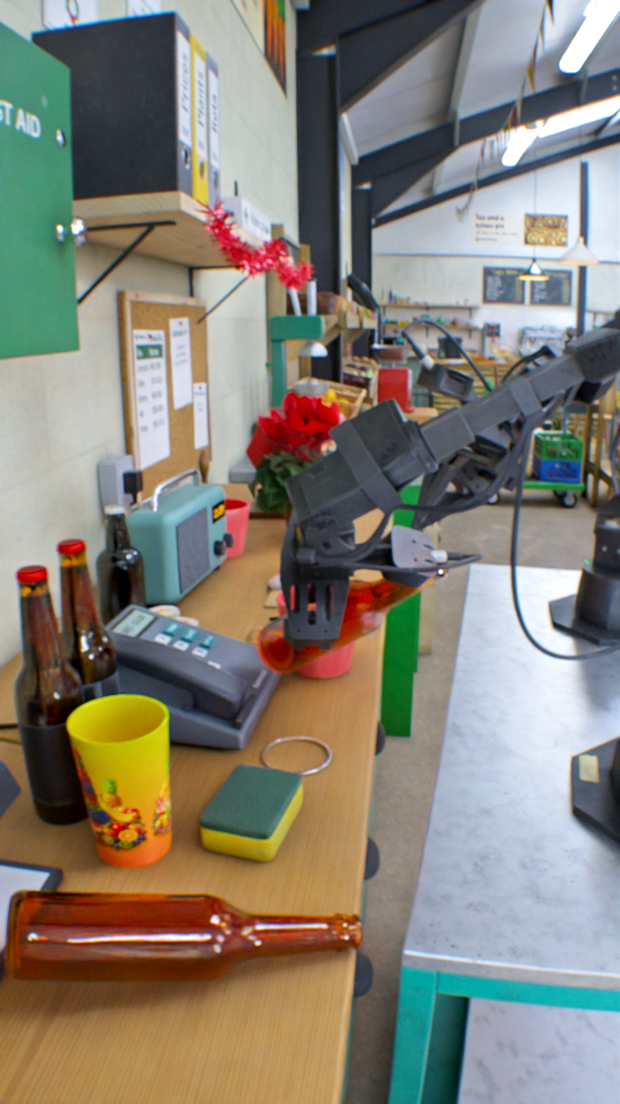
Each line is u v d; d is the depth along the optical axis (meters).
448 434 0.565
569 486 5.533
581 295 10.734
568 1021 1.122
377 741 0.976
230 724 0.771
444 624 3.455
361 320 3.993
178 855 0.618
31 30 0.902
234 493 1.966
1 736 0.802
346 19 3.189
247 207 1.296
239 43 2.124
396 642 2.406
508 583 1.248
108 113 0.901
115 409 1.353
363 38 3.213
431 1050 1.192
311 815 0.671
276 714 0.852
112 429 1.344
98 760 0.560
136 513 1.123
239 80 2.158
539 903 0.542
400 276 11.118
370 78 3.278
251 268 1.138
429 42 3.199
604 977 0.469
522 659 0.964
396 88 5.396
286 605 0.689
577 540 4.774
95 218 0.922
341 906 0.558
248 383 2.522
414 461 0.586
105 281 1.265
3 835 0.637
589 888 0.554
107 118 0.903
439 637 3.313
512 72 5.835
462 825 0.641
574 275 10.740
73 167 0.930
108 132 0.910
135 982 0.484
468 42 4.449
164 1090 0.402
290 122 3.186
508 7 4.267
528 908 0.538
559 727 0.796
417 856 1.927
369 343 6.699
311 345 2.262
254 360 2.608
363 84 3.293
